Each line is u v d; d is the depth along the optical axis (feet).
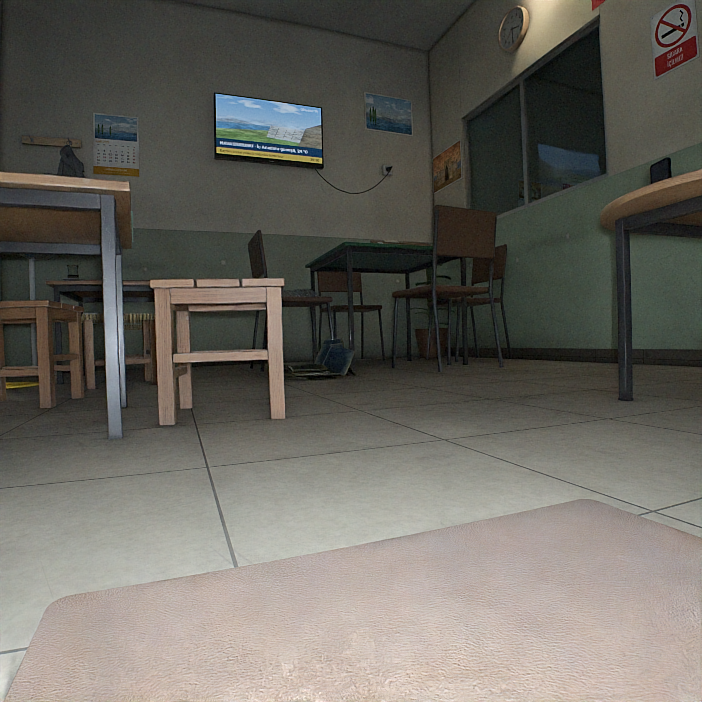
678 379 5.630
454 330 14.257
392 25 13.617
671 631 0.868
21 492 1.900
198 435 3.071
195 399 5.081
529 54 10.775
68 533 1.473
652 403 3.825
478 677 0.779
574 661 0.805
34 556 1.305
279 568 1.198
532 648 0.848
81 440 2.973
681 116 7.549
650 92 8.037
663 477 1.871
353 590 1.081
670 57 7.633
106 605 1.026
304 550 1.336
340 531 1.465
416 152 14.887
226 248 12.832
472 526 1.432
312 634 0.917
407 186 14.785
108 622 0.960
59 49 11.261
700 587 1.015
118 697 0.743
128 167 11.903
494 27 11.883
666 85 7.750
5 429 3.419
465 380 6.415
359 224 14.219
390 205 14.581
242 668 0.818
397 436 2.880
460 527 1.428
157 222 12.187
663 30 7.704
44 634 0.913
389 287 14.599
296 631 0.928
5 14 10.800
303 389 5.842
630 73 8.376
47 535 1.456
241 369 10.595
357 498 1.771
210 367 11.865
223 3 12.411
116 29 11.723
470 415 3.562
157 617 0.980
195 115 12.480
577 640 0.863
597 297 9.352
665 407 3.598
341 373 7.406
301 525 1.522
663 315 8.047
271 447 2.672
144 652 0.862
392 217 14.610
